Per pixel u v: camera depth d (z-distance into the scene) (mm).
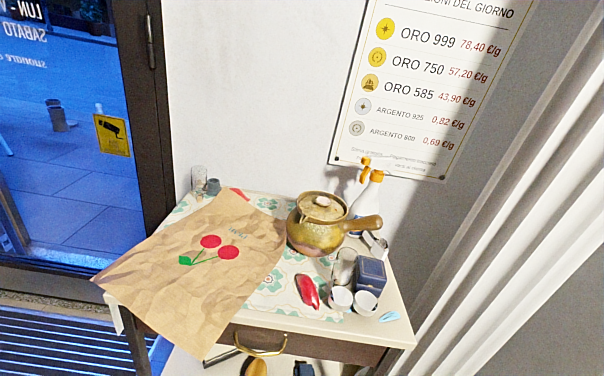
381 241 608
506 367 804
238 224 644
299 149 749
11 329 1063
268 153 760
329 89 666
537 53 604
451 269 624
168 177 843
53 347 1034
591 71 396
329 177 788
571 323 654
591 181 403
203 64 652
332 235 538
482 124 688
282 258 572
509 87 642
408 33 584
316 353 512
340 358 516
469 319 593
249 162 778
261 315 450
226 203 700
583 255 462
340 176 785
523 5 549
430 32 581
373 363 518
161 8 618
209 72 661
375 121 683
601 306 601
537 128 460
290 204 765
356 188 802
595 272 623
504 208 500
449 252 651
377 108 667
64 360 1006
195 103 701
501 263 523
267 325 449
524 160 481
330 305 464
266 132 730
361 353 504
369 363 519
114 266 486
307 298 476
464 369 668
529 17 558
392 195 807
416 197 806
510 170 500
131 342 520
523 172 480
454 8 558
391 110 668
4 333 1048
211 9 595
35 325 1090
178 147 766
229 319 437
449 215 832
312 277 541
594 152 401
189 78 670
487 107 667
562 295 685
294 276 535
